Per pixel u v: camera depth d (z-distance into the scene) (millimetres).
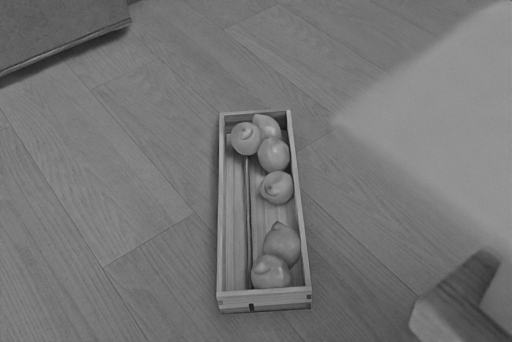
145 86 1227
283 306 813
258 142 974
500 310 312
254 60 1268
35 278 895
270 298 792
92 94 1219
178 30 1375
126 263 902
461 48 92
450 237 896
